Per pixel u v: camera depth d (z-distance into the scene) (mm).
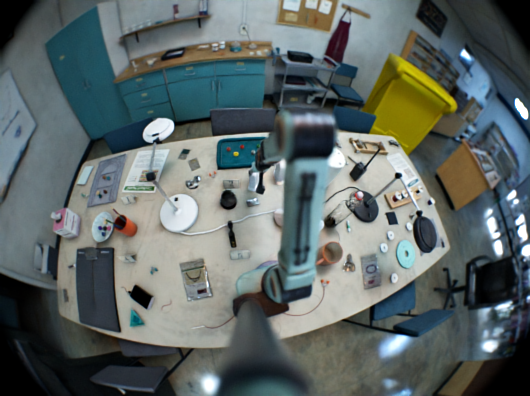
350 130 1264
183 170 796
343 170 891
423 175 2068
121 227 526
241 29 1442
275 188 791
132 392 292
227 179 792
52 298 630
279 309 377
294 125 169
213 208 713
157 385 266
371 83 2318
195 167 811
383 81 1476
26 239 469
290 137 174
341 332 1020
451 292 1003
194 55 1394
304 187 194
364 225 733
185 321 469
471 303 575
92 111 1362
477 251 1392
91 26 525
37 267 514
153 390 228
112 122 1642
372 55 1834
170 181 758
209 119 2111
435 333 854
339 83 2329
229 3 1137
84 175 705
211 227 670
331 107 2593
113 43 922
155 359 744
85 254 492
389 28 1351
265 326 134
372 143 974
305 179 192
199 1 946
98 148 1749
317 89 1939
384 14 1162
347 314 524
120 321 401
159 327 435
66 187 1219
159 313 465
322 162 193
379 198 822
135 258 556
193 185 750
